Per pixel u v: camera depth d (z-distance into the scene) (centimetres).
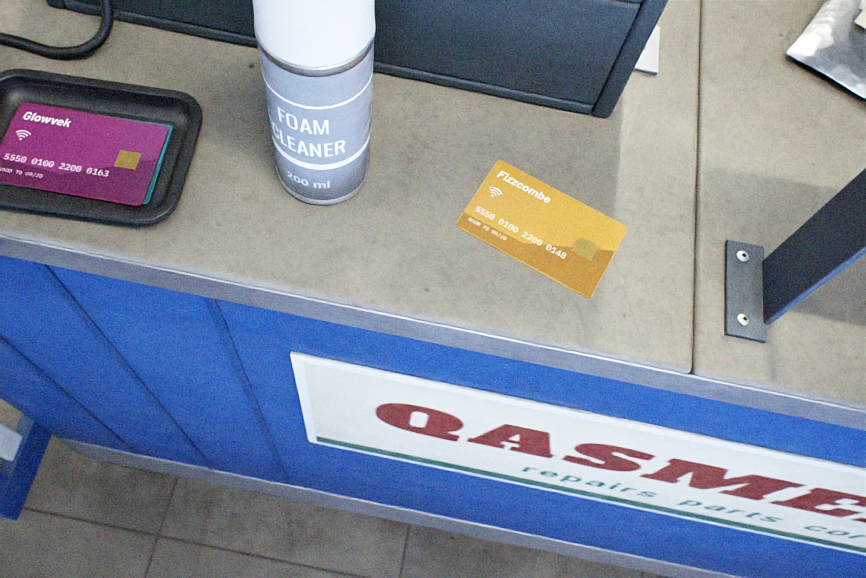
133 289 50.8
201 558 118.4
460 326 38.8
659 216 42.4
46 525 118.6
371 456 83.8
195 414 81.1
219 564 118.2
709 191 43.4
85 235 39.0
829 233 34.8
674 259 41.3
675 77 46.9
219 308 50.7
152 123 41.7
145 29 45.1
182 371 66.8
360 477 96.1
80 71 43.4
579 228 41.5
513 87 43.9
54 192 39.6
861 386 38.9
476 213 41.4
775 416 50.0
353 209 41.0
